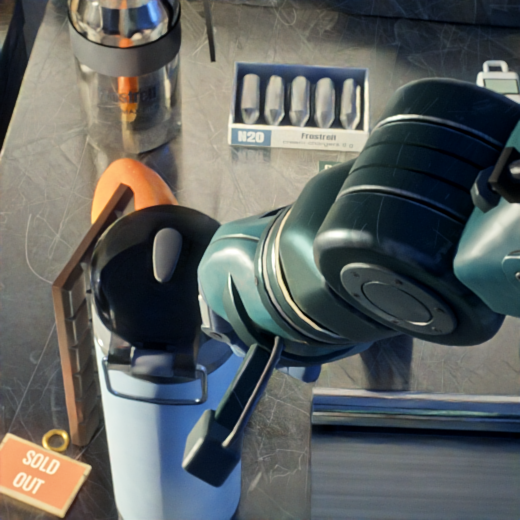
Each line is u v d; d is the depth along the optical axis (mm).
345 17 1166
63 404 908
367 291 414
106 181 984
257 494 868
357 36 1151
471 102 401
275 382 923
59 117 1081
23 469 870
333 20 1163
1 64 1163
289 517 858
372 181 400
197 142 1067
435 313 403
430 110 404
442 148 396
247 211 1022
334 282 426
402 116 410
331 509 860
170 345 661
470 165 393
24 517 854
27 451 879
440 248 384
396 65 1129
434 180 392
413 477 876
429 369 933
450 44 1147
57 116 1082
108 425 758
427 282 390
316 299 450
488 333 404
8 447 881
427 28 1159
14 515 855
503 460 886
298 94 1074
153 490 772
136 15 951
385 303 415
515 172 348
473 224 375
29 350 936
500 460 886
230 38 1146
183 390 688
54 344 940
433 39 1150
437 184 391
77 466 873
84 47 977
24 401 909
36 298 965
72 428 872
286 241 461
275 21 1161
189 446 509
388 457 885
